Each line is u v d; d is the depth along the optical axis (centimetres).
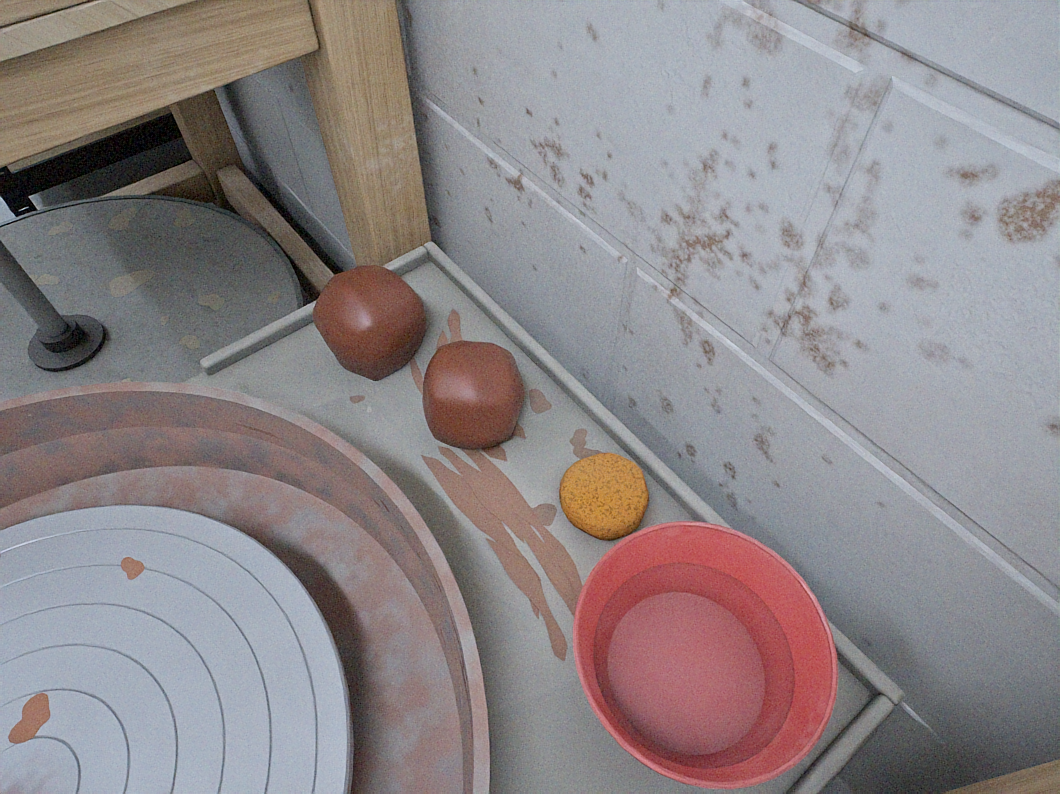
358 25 59.2
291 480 55.8
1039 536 40.6
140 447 55.6
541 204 64.6
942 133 33.2
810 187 40.7
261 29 55.7
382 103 65.5
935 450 43.2
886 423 45.2
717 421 60.1
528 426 61.0
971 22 30.0
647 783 45.5
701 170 46.7
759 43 38.5
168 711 41.9
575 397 61.8
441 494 57.3
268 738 41.0
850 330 43.6
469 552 54.4
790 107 39.0
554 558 54.1
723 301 51.7
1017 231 32.8
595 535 53.9
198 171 135.0
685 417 63.8
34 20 45.5
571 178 58.8
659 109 46.9
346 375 64.1
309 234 138.0
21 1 44.5
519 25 53.9
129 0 48.0
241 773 40.0
